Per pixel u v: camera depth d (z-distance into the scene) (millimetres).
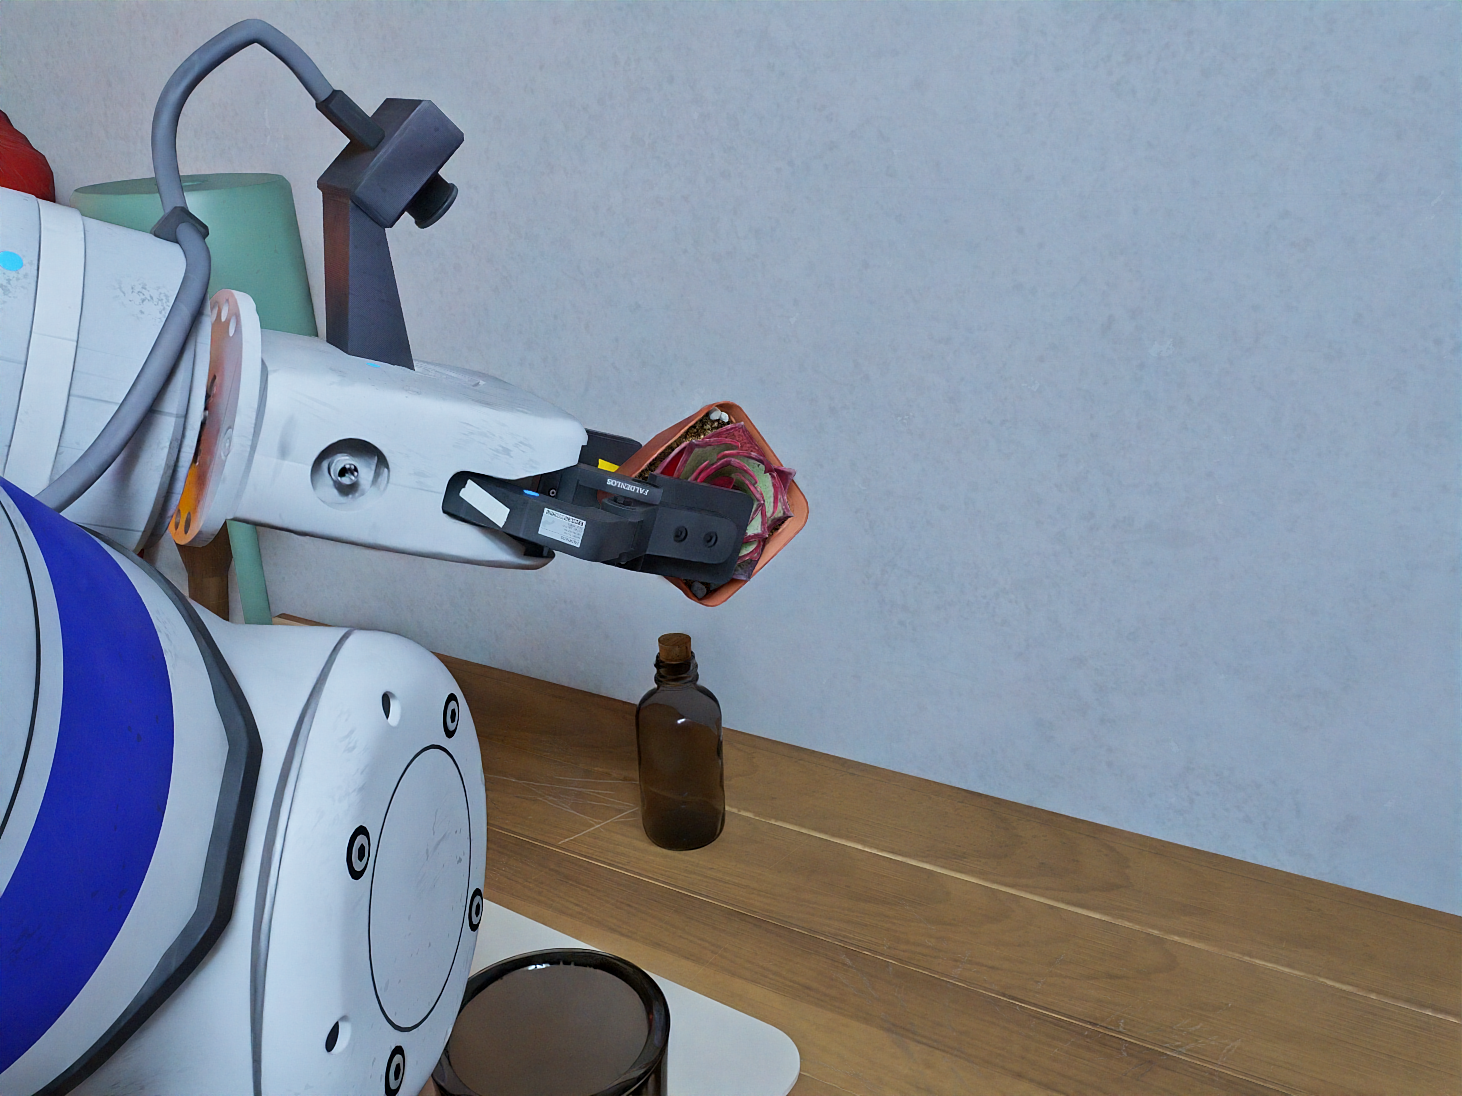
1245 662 587
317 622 870
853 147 600
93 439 323
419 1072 258
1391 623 549
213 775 197
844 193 609
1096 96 540
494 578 808
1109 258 558
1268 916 554
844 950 543
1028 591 629
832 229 618
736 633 727
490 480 381
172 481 345
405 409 363
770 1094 466
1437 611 538
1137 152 539
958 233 588
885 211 602
